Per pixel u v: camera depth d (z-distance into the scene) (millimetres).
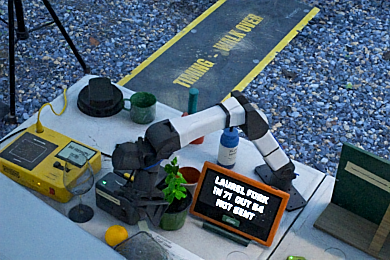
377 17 4239
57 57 3673
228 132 2012
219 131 2236
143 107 2285
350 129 3414
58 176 1930
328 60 3856
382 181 1777
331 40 4008
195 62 3721
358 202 1928
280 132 3349
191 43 3855
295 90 3617
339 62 3840
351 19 4194
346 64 3831
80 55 3497
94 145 2141
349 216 1980
